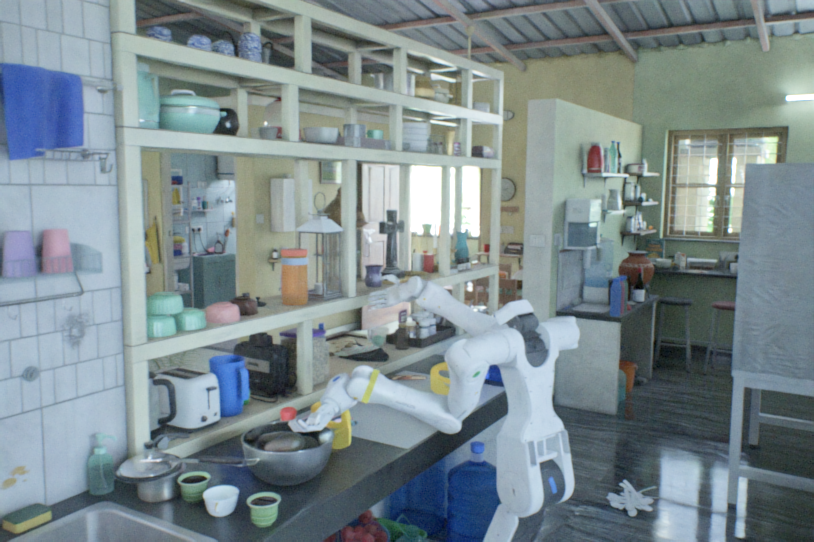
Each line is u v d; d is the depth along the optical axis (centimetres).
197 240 904.4
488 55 802.1
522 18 680.7
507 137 822.5
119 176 207.4
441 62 366.5
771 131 692.0
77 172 197.3
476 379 211.1
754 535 354.0
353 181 301.9
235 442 245.2
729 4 611.7
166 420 233.9
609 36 700.5
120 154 206.3
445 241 377.8
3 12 177.7
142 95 216.5
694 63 712.7
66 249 186.1
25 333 187.8
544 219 531.6
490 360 208.9
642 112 742.6
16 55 181.1
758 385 371.8
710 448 469.9
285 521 188.4
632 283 619.7
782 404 567.8
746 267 367.9
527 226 539.1
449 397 219.2
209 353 715.0
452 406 218.9
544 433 220.7
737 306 371.7
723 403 567.9
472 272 408.2
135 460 203.2
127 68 203.9
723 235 728.5
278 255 715.8
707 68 707.1
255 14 279.3
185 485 196.1
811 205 350.6
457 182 443.7
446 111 368.2
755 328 368.3
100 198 203.8
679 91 722.3
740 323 372.1
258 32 284.0
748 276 367.8
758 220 362.8
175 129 229.4
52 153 190.8
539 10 642.6
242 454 234.4
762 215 361.8
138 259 211.4
